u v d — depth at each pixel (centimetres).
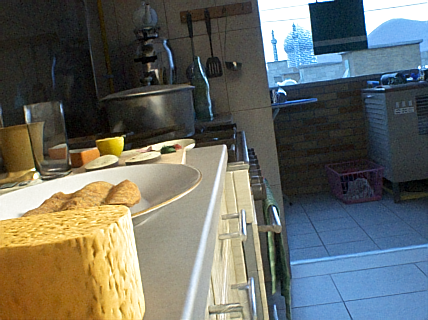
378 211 382.6
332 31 415.8
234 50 260.6
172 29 260.4
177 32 260.5
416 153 392.6
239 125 265.4
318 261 295.3
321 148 474.5
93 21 247.3
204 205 54.6
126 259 25.7
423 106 388.9
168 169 65.6
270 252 151.1
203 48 261.1
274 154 266.6
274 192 269.2
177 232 45.0
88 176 69.5
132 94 145.8
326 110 469.8
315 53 419.2
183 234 44.1
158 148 112.1
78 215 28.6
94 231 23.4
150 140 149.4
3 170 135.7
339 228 354.2
